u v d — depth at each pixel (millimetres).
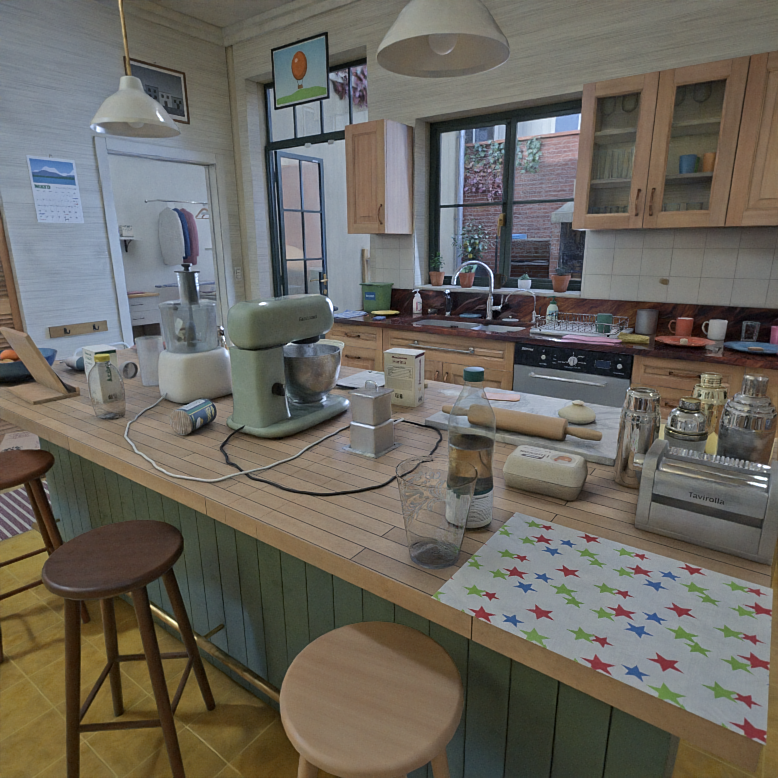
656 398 1035
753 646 661
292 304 1398
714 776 1419
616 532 923
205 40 4301
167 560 1288
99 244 3881
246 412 1381
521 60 3094
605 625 699
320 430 1437
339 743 813
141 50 3917
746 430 968
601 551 866
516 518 971
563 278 3245
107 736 1549
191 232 6865
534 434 1310
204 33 4263
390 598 809
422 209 3802
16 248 3467
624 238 2970
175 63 4138
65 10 3490
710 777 1417
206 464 1221
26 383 1949
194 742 1528
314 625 1416
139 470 1203
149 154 4067
